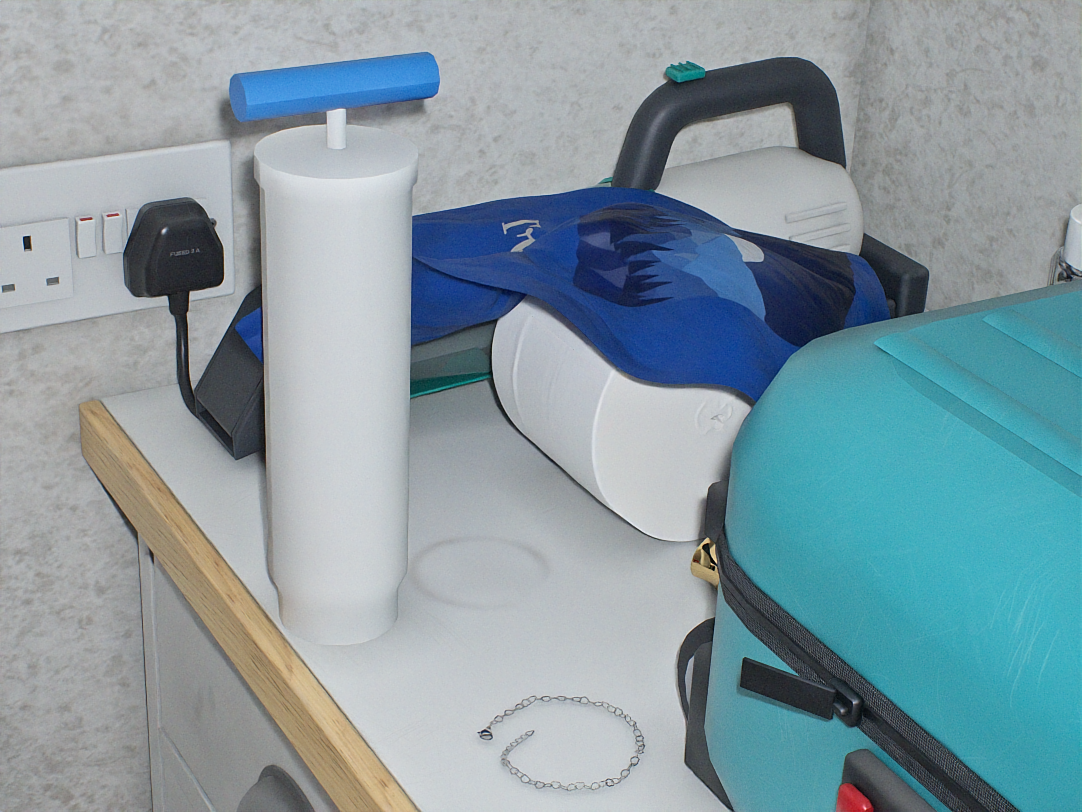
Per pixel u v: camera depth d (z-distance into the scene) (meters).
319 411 0.796
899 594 0.595
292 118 1.038
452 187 1.103
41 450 1.046
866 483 0.614
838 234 1.098
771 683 0.628
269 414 0.814
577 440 0.896
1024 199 1.109
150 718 1.122
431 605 0.881
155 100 0.996
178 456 0.994
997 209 1.130
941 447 0.610
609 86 1.127
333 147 0.773
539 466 1.001
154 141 1.005
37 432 1.040
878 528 0.606
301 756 0.828
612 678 0.836
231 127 1.023
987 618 0.568
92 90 0.978
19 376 1.022
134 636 1.123
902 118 1.188
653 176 1.056
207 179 1.022
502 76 1.090
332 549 0.824
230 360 1.001
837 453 0.626
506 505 0.964
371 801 0.764
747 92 1.064
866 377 0.648
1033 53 1.081
